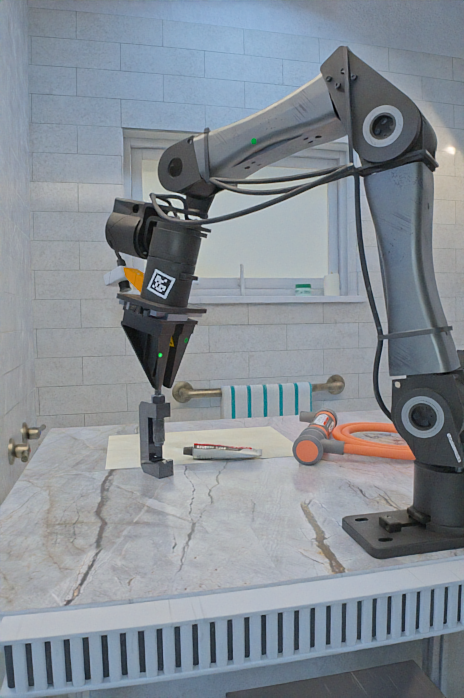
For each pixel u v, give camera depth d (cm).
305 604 36.8
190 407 187.9
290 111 51.7
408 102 44.3
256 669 116.9
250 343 192.0
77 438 89.3
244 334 191.3
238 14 185.8
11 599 37.1
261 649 36.7
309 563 42.4
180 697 112.9
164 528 50.2
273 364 194.5
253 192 52.3
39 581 39.8
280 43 189.2
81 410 178.9
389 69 200.0
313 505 55.8
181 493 60.4
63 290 175.6
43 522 51.8
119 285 69.1
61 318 175.9
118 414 182.0
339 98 47.8
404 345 46.9
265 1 187.9
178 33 180.3
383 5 199.1
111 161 177.2
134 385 182.8
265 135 53.5
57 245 174.4
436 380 45.7
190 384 187.1
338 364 200.7
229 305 189.4
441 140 206.9
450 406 44.3
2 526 50.7
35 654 33.1
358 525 47.5
